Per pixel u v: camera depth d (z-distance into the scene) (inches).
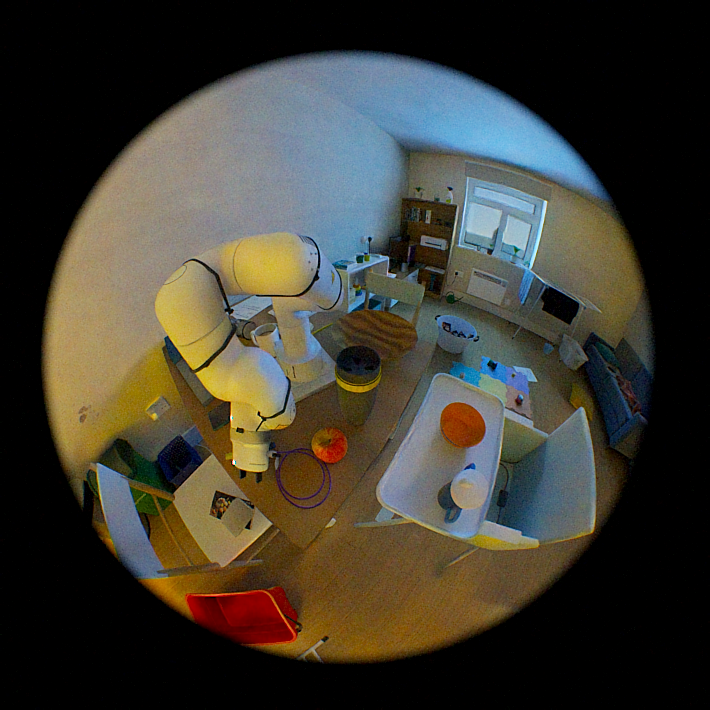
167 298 5.03
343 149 40.15
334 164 41.77
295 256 7.06
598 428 32.25
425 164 69.79
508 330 86.09
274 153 27.05
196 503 17.49
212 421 16.82
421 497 11.98
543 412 45.53
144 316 22.70
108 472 7.70
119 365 19.80
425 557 23.01
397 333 26.66
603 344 45.06
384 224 81.60
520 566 13.85
